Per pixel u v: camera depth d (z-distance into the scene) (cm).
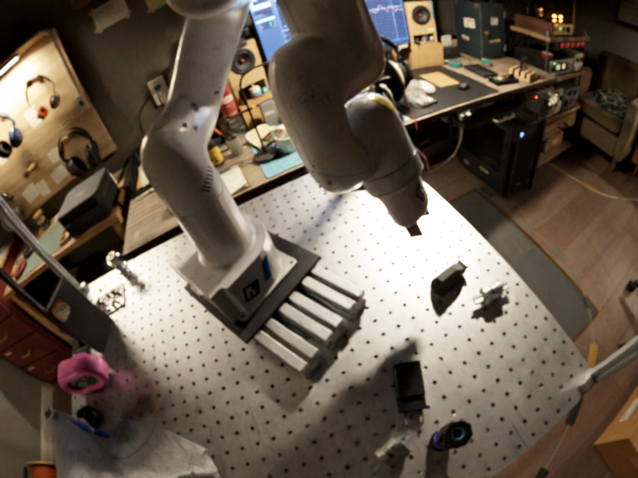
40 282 119.2
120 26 81.3
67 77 80.7
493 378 33.5
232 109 96.5
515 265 124.6
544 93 99.4
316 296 47.8
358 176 30.6
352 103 30.7
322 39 22.3
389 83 81.9
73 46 75.9
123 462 33.2
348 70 23.4
